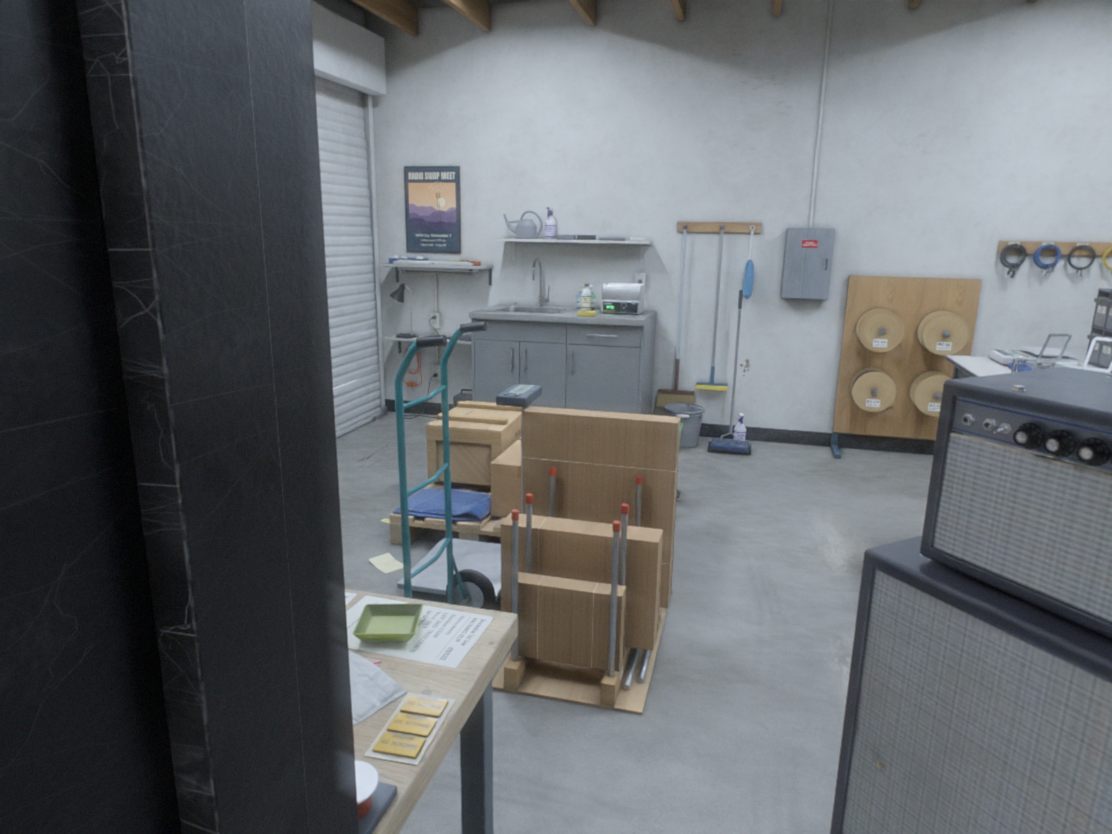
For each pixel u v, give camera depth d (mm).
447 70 5361
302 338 226
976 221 4734
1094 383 871
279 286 213
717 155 5033
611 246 5352
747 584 3189
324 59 4627
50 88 141
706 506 4092
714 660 2618
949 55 4567
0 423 136
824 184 4907
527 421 2762
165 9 150
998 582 843
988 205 4697
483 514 3461
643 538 2443
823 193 4921
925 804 930
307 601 239
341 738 268
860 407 4960
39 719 148
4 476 137
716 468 4757
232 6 169
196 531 170
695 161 5077
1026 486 807
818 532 3758
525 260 5536
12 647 142
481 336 5143
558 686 2435
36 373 142
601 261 5395
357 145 5404
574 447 2739
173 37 153
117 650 166
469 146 5447
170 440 162
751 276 5075
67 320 148
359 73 5034
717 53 4890
